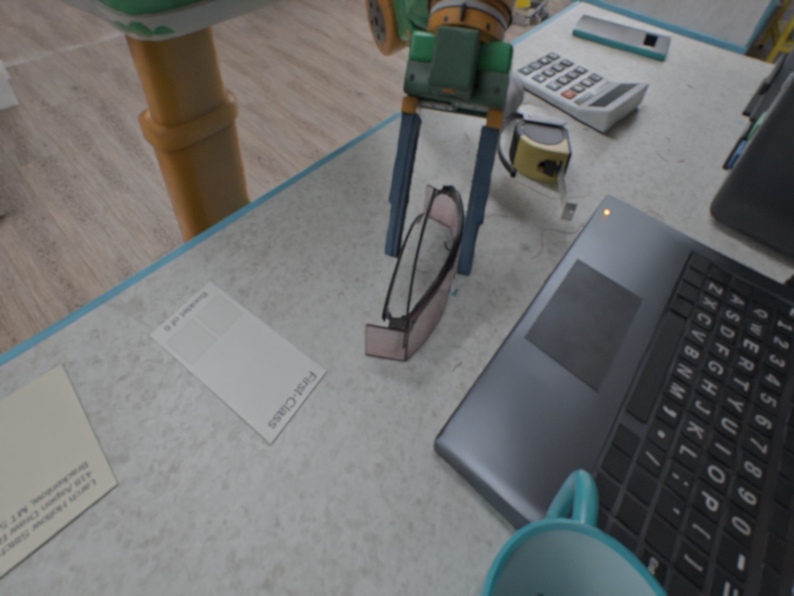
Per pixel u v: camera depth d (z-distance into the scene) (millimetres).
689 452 295
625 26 760
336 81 2557
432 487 288
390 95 2492
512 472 280
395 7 483
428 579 256
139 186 1899
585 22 763
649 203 483
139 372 326
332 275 394
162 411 309
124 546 258
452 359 348
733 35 2777
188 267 391
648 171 519
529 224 451
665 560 256
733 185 434
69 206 1799
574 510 202
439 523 275
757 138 408
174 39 617
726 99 637
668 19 2957
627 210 447
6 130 2083
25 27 2724
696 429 305
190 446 295
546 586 226
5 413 301
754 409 318
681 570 253
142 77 632
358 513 276
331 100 2423
